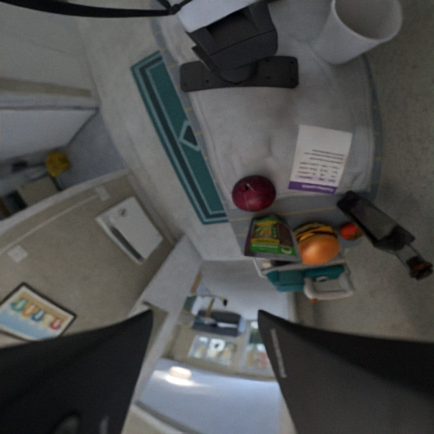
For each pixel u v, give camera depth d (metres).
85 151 1.271
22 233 0.415
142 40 0.482
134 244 1.123
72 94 0.599
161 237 1.465
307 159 0.228
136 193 1.356
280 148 0.230
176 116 0.926
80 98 0.672
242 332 3.456
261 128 0.216
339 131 0.181
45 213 0.566
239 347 3.025
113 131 1.077
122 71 0.683
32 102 0.361
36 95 0.350
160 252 1.525
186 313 2.648
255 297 2.530
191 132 0.991
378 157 0.183
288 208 0.299
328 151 0.209
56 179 1.689
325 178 0.240
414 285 0.120
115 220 0.980
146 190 1.432
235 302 2.918
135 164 1.265
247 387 1.324
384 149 0.184
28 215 0.457
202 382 1.391
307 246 0.262
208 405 0.612
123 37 0.441
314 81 0.140
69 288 0.584
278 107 0.186
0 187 0.894
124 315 0.864
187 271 1.529
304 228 0.297
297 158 0.232
